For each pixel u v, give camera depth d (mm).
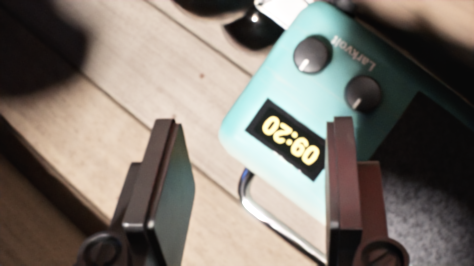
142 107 704
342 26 380
